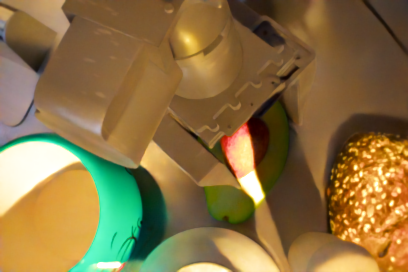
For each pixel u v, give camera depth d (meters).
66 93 0.243
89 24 0.252
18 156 0.424
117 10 0.252
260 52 0.368
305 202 0.467
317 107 0.479
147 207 0.483
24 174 0.448
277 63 0.364
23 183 0.453
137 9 0.252
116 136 0.258
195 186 0.481
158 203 0.482
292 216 0.466
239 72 0.366
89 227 0.481
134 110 0.263
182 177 0.483
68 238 0.477
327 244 0.268
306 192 0.468
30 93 0.511
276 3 0.500
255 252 0.380
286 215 0.467
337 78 0.481
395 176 0.423
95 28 0.251
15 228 0.447
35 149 0.428
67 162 0.460
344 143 0.458
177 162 0.378
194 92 0.356
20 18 0.449
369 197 0.424
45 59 0.515
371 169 0.429
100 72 0.245
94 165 0.386
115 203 0.388
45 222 0.477
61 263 0.451
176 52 0.309
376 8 0.487
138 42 0.248
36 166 0.450
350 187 0.433
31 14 0.525
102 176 0.385
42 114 0.263
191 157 0.377
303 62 0.378
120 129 0.259
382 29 0.484
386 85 0.475
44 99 0.247
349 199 0.432
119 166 0.418
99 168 0.388
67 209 0.486
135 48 0.247
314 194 0.467
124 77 0.244
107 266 0.398
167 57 0.264
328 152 0.472
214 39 0.313
